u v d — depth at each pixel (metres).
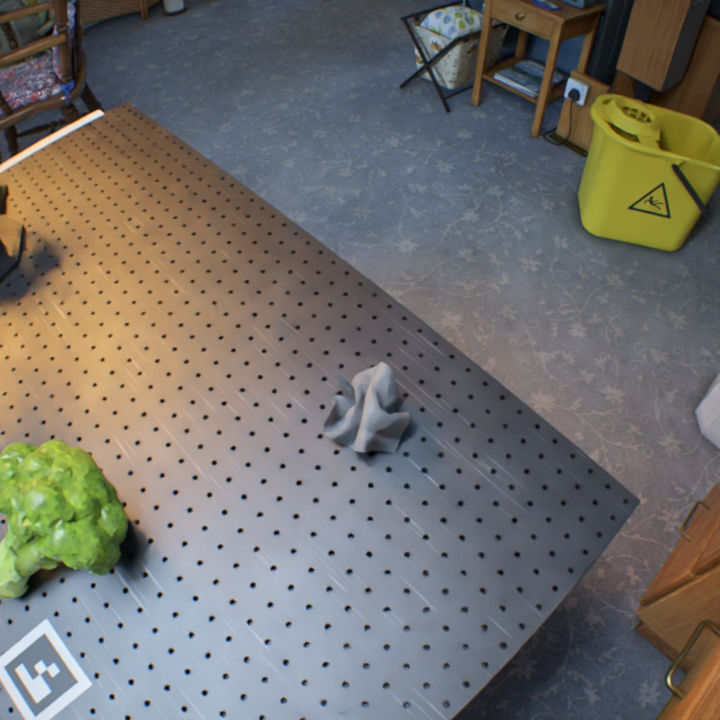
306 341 0.683
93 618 0.499
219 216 0.803
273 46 2.762
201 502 0.571
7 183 0.872
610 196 1.797
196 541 0.548
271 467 0.594
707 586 0.928
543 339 1.701
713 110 2.160
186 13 3.114
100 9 2.940
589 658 1.196
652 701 1.126
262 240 0.776
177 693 0.465
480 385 0.652
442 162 2.170
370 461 0.600
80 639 0.486
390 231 1.943
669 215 1.794
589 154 1.856
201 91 2.494
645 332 1.726
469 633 0.503
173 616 0.509
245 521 0.561
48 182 0.865
